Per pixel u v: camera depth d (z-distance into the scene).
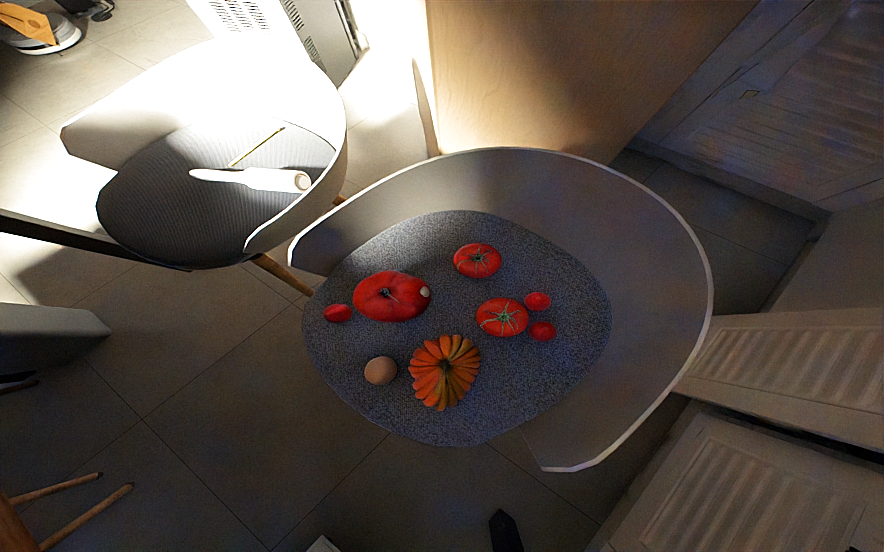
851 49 0.605
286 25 1.015
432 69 0.409
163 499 0.750
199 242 0.489
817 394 0.443
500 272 0.449
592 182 0.364
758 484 0.491
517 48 0.394
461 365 0.351
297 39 1.061
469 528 0.705
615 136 0.621
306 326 0.427
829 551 0.377
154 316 0.945
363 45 1.441
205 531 0.721
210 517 0.731
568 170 0.371
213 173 0.511
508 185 0.438
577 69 0.439
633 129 0.605
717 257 0.958
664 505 0.582
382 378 0.346
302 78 0.490
